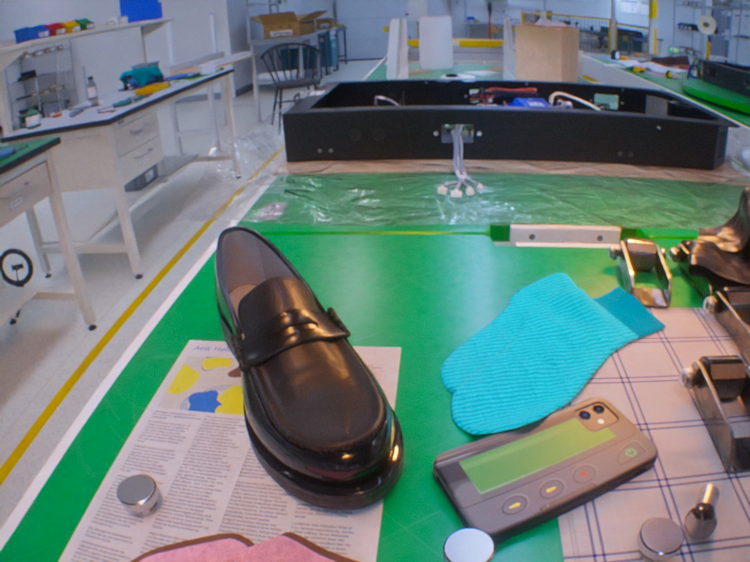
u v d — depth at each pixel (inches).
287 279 16.20
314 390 14.37
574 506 12.57
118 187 86.96
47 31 80.51
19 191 59.50
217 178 149.04
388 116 39.27
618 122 37.30
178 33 274.02
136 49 279.76
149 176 123.61
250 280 21.39
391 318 21.47
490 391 16.82
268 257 19.90
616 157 38.61
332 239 28.51
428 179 36.73
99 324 81.89
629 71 101.85
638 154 38.23
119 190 87.22
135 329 80.27
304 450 12.78
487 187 34.85
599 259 25.13
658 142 37.53
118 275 97.55
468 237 27.96
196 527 12.72
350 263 25.92
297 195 35.07
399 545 12.24
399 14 416.47
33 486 13.78
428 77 85.17
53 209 70.14
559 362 17.93
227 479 14.29
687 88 75.09
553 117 37.84
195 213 124.69
